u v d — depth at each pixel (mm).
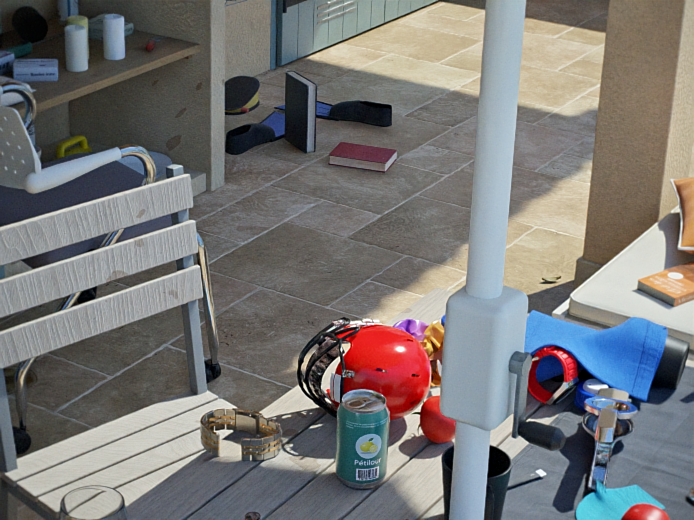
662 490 1991
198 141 4803
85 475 2514
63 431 3515
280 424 2114
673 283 3432
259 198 4812
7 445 2500
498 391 1625
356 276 4318
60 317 2511
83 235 2514
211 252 4432
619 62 3976
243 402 3662
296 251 4458
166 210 2620
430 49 6319
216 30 4655
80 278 2524
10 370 3762
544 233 4637
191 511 1917
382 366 2040
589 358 2194
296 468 2014
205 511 1917
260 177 4973
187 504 1930
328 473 2005
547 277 4353
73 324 2531
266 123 5414
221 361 3842
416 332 2317
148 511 1913
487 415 1635
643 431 2124
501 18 1487
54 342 2512
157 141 4893
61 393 3672
